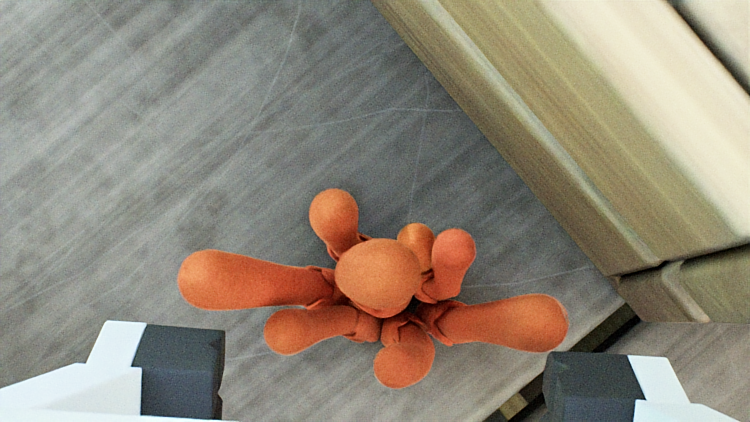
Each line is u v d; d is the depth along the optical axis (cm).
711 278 16.2
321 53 26.7
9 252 26.7
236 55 26.8
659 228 16.7
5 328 26.7
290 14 26.8
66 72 26.9
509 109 20.3
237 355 26.4
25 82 26.9
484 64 20.3
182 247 26.6
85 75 26.9
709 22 13.7
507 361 26.2
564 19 13.6
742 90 13.6
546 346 20.1
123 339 18.5
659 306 21.6
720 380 26.0
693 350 26.1
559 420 18.1
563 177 20.5
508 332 20.6
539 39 14.8
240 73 26.8
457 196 26.5
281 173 26.6
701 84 13.5
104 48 26.9
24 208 26.8
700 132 13.5
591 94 14.5
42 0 27.0
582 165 18.3
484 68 20.3
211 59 26.8
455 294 24.9
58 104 26.9
